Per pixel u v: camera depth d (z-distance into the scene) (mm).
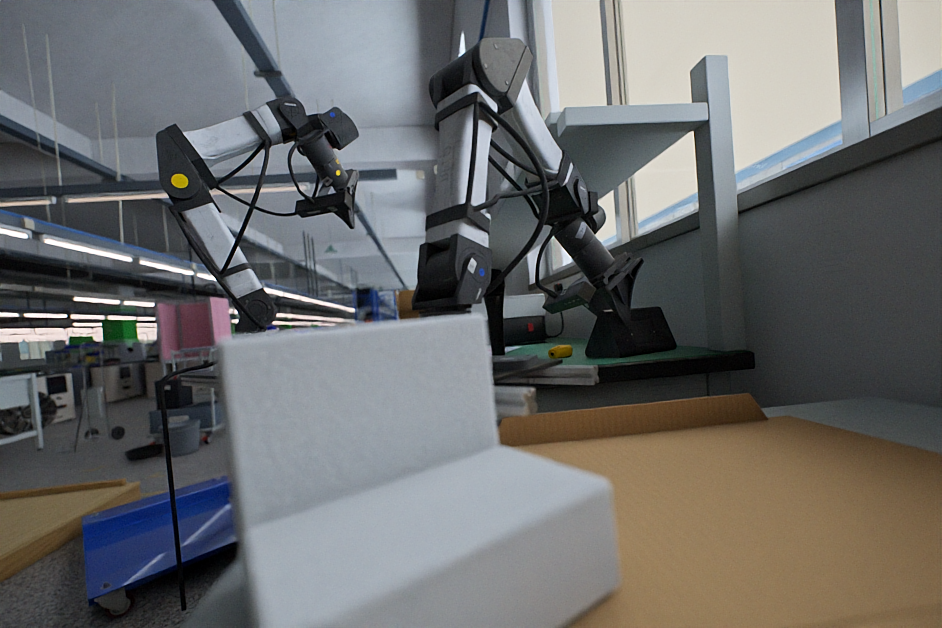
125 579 1341
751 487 266
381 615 116
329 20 4423
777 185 608
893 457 297
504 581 140
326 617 109
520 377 485
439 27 4660
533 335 1377
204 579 1494
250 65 5041
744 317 642
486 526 145
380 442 200
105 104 5581
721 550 201
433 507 165
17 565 1656
